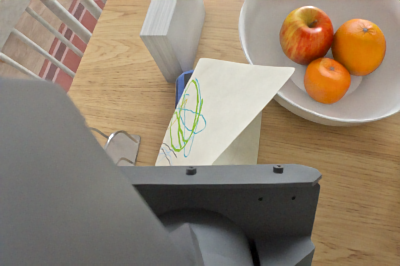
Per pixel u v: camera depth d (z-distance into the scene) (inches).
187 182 4.29
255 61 14.08
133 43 19.14
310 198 4.26
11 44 74.32
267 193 4.39
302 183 3.87
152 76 17.77
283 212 4.43
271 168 4.49
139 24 19.47
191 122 10.06
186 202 4.72
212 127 8.38
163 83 17.33
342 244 11.27
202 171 4.66
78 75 20.19
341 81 11.35
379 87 11.66
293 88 13.81
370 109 11.43
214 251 3.62
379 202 11.04
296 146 13.41
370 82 12.15
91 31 62.65
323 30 11.62
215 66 10.51
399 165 11.02
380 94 11.47
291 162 13.31
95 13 30.08
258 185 4.02
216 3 17.61
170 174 4.66
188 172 4.57
